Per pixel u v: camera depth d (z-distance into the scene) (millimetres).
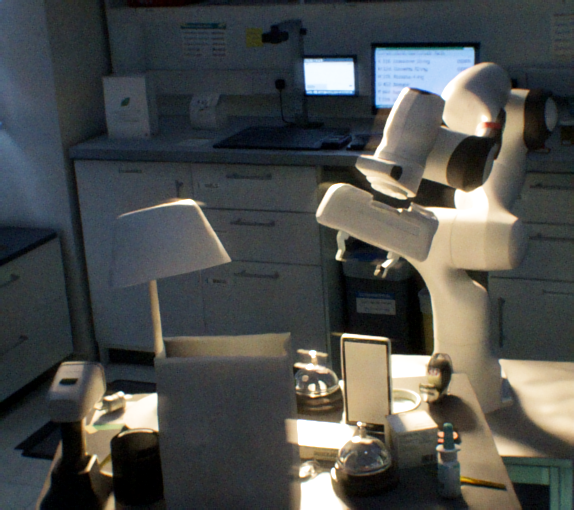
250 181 4332
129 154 4463
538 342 4094
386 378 1823
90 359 4835
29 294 4500
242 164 4325
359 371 1838
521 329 4104
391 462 1698
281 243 4360
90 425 1953
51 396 1659
